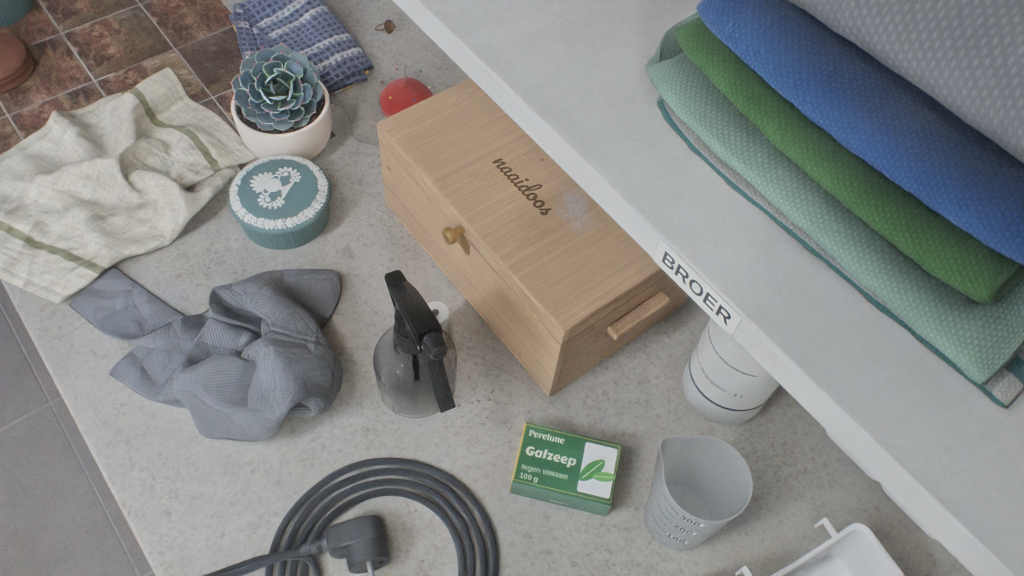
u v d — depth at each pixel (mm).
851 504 769
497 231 757
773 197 343
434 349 631
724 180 368
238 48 1055
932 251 312
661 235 361
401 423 788
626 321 769
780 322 339
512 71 412
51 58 1026
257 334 807
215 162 930
